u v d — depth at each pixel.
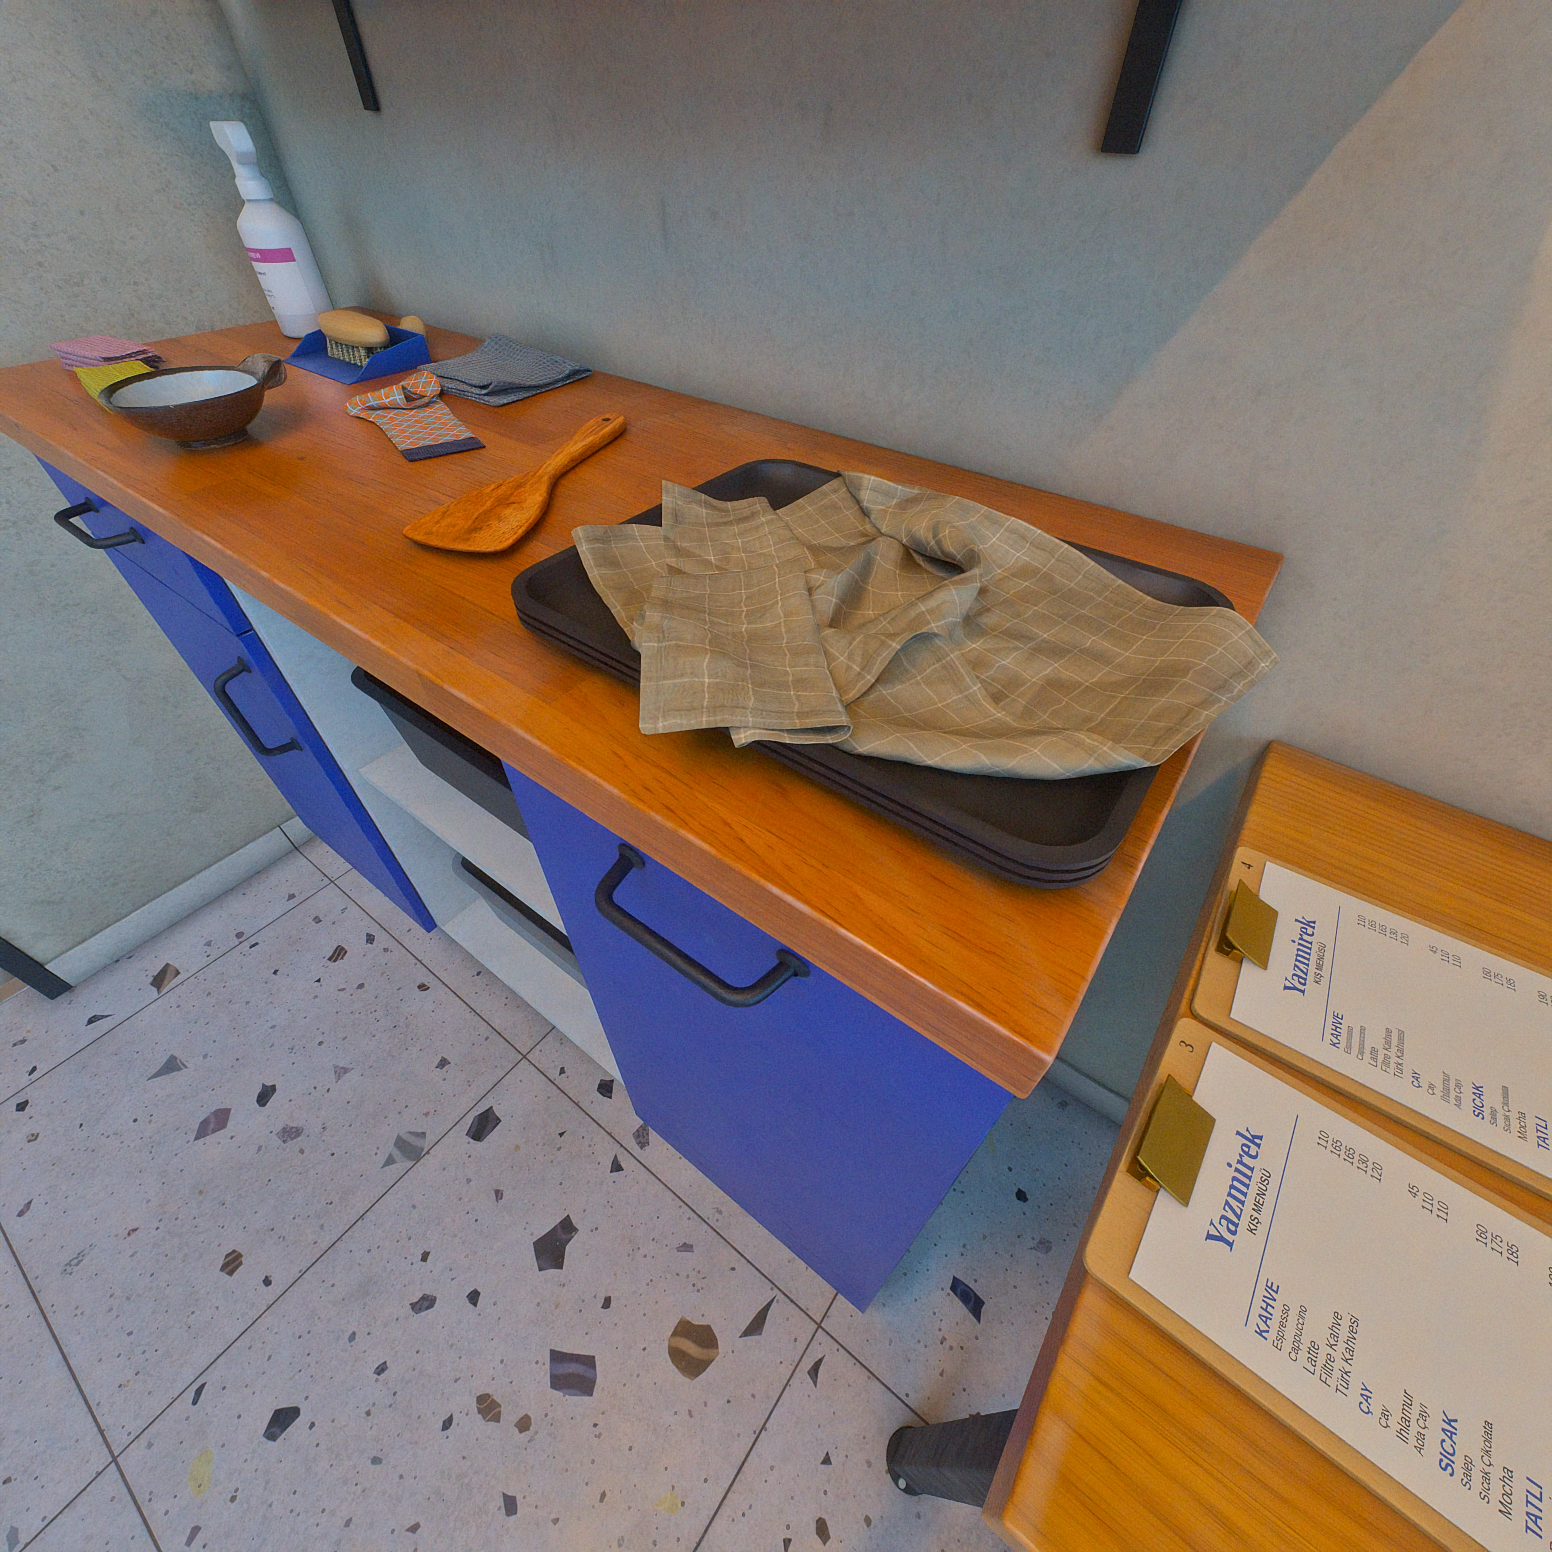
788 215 0.610
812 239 0.609
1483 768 0.536
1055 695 0.371
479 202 0.808
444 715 0.426
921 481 0.618
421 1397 0.851
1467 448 0.443
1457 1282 0.327
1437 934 0.464
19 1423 0.829
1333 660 0.555
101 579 1.023
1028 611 0.431
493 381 0.727
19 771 1.043
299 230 0.862
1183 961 0.491
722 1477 0.806
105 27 0.813
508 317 0.886
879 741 0.328
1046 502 0.591
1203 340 0.490
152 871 1.253
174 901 1.300
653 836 0.344
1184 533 0.553
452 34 0.704
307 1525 0.774
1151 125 0.444
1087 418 0.561
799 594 0.386
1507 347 0.409
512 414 0.725
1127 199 0.471
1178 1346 0.315
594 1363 0.876
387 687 0.872
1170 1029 0.424
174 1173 1.020
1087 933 0.288
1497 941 0.470
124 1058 1.137
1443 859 0.520
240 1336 0.889
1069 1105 1.109
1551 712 0.492
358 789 0.943
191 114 0.896
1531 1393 0.299
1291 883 0.492
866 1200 0.562
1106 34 0.433
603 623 0.416
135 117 0.860
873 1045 0.387
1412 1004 0.428
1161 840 0.749
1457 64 0.364
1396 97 0.382
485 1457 0.815
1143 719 0.340
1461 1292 0.324
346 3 0.753
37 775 1.062
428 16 0.709
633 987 0.614
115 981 1.233
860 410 0.673
